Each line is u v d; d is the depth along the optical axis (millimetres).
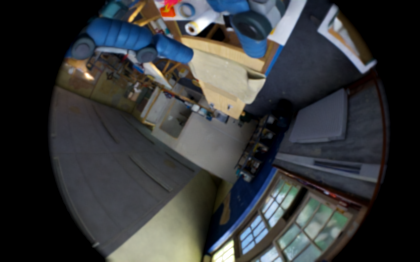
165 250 1009
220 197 4294
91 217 460
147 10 779
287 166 1393
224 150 3790
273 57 1081
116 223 754
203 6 283
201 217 2870
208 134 3888
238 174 2293
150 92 7363
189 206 2751
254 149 2399
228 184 4431
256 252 809
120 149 2678
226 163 3731
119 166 2016
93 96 3657
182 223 1978
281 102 1757
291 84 1324
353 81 495
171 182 3040
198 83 2639
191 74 2803
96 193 883
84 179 833
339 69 560
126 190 1557
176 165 4527
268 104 2289
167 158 4655
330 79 759
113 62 3921
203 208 3392
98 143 1956
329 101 843
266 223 1187
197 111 2610
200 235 2141
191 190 3498
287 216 947
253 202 1748
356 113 470
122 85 5597
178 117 5399
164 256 875
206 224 2800
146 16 922
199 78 1096
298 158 1169
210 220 3195
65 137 825
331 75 706
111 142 2564
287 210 988
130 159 2659
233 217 1956
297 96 1463
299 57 841
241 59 562
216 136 3864
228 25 342
